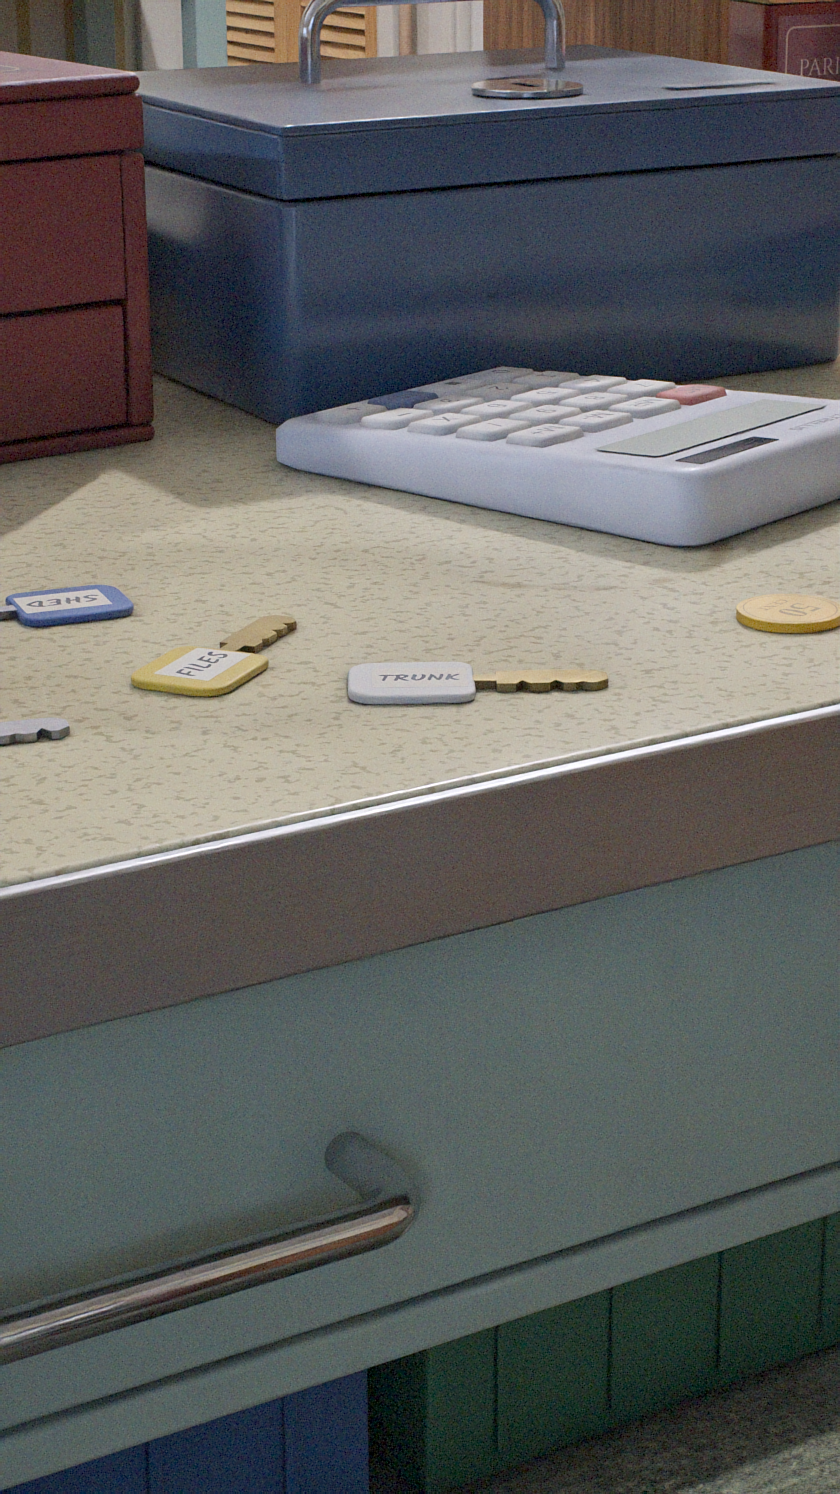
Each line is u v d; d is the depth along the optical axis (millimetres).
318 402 820
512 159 827
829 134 879
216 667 599
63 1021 501
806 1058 663
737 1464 1633
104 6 3501
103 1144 565
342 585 667
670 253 863
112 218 783
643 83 886
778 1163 668
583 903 614
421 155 813
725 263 874
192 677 593
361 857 525
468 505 737
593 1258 645
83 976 501
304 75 886
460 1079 609
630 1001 629
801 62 1267
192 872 507
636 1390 1662
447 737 562
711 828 569
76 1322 531
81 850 505
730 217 870
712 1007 642
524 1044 616
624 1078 634
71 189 773
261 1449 1520
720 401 774
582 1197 638
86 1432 583
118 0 3591
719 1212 663
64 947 497
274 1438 1522
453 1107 610
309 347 813
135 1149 570
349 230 808
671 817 563
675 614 642
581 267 849
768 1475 1622
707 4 1146
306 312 809
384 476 750
